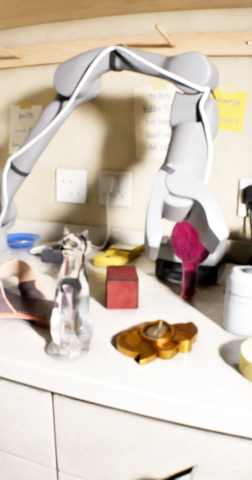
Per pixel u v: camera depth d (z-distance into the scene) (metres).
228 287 0.573
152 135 0.944
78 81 0.700
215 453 0.450
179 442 0.463
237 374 0.471
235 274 0.565
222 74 0.859
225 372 0.476
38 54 0.977
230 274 0.573
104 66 0.688
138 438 0.482
